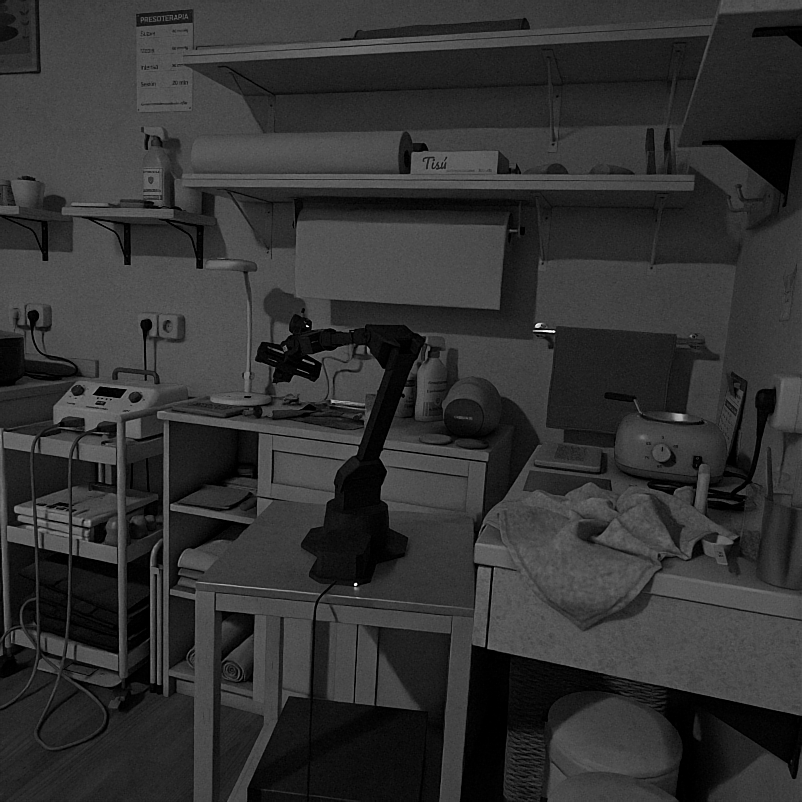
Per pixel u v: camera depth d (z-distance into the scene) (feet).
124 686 6.403
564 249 6.078
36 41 7.461
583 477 3.969
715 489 3.870
